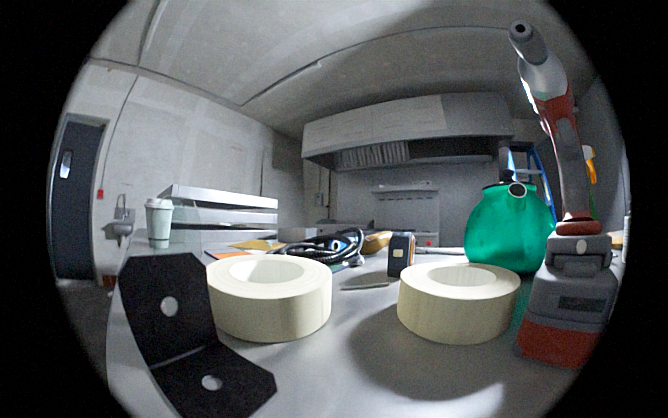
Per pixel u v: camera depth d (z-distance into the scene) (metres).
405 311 0.136
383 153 3.148
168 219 0.331
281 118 3.141
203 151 2.254
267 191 3.345
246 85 2.060
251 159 3.107
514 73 1.119
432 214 2.124
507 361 0.051
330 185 3.959
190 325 0.072
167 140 1.688
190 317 0.074
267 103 2.604
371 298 0.202
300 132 3.783
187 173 2.045
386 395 0.059
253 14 0.928
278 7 0.912
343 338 0.121
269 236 0.755
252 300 0.103
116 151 0.974
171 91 1.551
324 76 2.049
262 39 1.297
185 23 0.677
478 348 0.078
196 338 0.073
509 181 0.238
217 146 2.469
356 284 0.255
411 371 0.076
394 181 3.256
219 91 2.046
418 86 2.070
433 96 1.822
